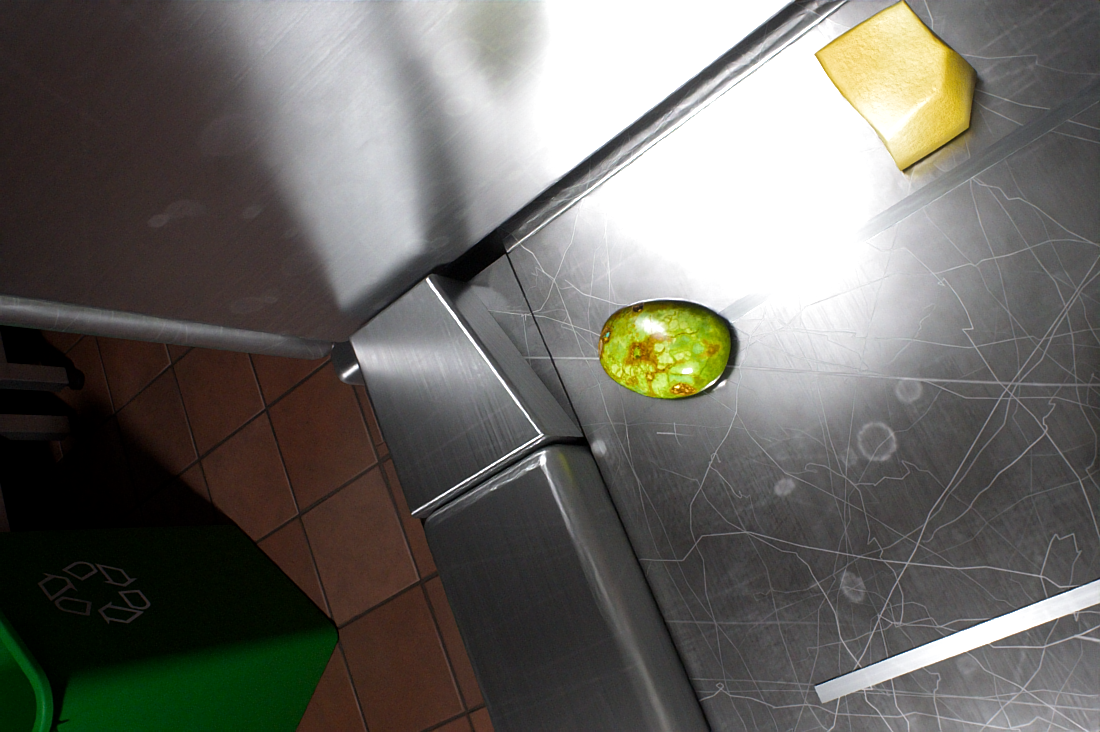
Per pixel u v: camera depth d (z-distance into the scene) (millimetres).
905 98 187
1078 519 182
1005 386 191
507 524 235
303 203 209
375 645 1432
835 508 208
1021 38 193
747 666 217
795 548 213
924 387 200
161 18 148
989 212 195
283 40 162
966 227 197
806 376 214
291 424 1564
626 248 241
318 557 1510
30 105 154
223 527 1590
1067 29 189
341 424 1501
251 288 233
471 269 287
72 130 162
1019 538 188
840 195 212
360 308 267
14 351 2064
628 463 237
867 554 204
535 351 255
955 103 189
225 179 191
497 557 236
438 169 218
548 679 225
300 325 262
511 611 232
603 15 191
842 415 209
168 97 164
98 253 196
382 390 261
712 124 230
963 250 197
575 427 246
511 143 220
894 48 187
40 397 1994
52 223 182
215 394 1677
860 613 204
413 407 254
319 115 184
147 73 157
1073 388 184
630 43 203
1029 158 191
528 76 199
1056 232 188
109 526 1833
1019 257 191
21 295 199
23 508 2004
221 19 153
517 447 235
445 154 213
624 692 214
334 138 192
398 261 251
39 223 181
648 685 213
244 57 162
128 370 1826
